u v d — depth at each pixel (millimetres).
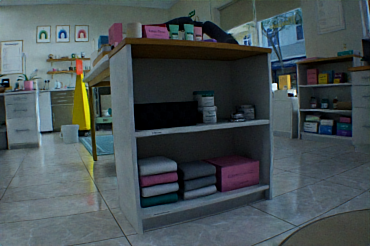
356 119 2067
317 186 1394
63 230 1024
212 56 1302
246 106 1261
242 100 1419
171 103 1066
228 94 1488
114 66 1120
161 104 1049
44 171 2039
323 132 2790
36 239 930
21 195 1443
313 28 2995
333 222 939
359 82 2004
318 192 1301
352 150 2211
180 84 1361
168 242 935
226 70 1473
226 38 1948
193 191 1150
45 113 5278
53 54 5698
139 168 1065
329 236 840
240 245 879
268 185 1273
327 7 2737
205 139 1443
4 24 5138
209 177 1184
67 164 2290
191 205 1093
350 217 953
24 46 5394
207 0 5090
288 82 3351
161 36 1044
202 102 1186
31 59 5492
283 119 3231
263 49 1188
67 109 5477
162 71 1315
